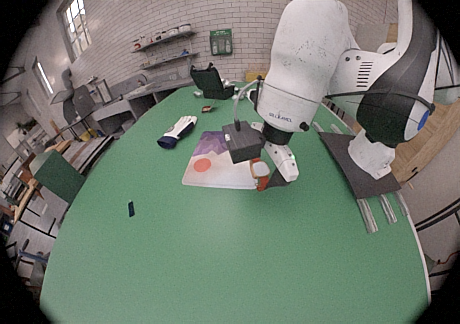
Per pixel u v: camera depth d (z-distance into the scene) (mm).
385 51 97
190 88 1076
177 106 723
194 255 189
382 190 203
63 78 985
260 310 114
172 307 113
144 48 1243
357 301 73
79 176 324
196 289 143
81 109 1605
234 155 167
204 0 856
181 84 1323
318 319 78
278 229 218
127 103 1490
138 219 235
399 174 458
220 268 173
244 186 294
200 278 159
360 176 249
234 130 187
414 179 473
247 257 186
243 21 1119
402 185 605
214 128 485
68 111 1638
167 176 327
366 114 76
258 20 1086
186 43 1375
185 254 190
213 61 1626
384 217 172
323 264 152
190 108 668
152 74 1727
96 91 1661
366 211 186
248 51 1478
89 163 420
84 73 1309
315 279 136
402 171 429
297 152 367
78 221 196
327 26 56
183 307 116
